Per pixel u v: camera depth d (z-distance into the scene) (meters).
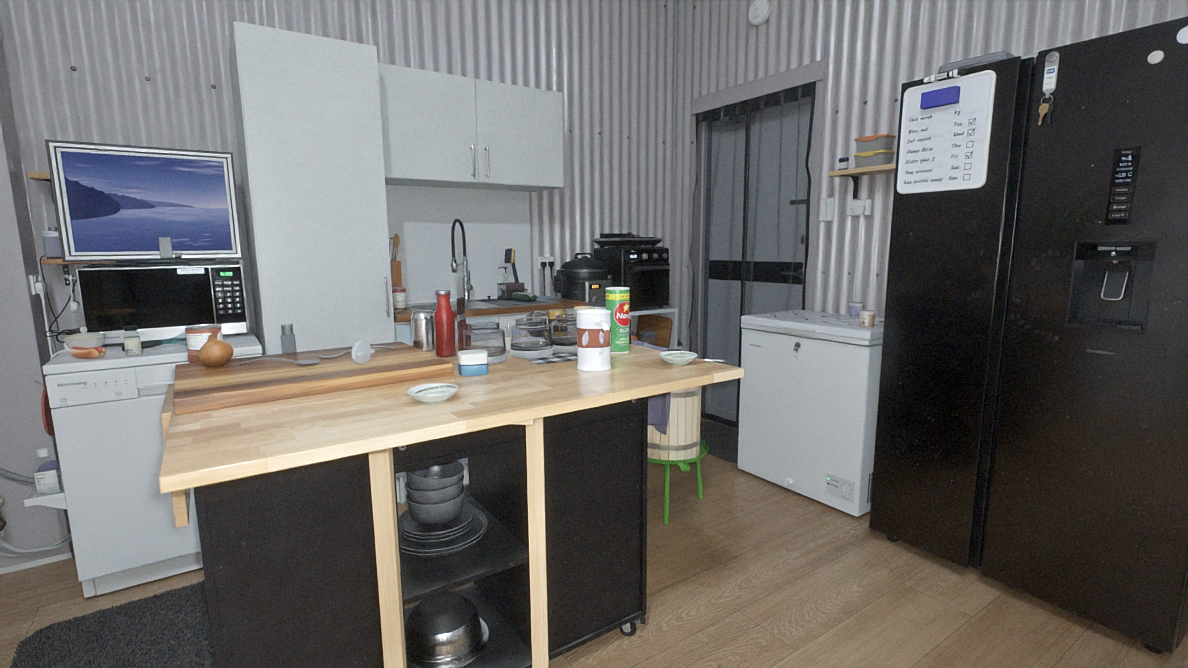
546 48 3.329
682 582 2.046
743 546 2.285
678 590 1.999
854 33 2.834
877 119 2.782
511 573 1.633
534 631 1.263
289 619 1.167
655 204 3.939
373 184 2.419
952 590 1.985
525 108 2.957
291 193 2.252
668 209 4.012
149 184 2.244
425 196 3.030
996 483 1.909
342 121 2.322
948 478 2.035
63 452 1.831
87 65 2.252
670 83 3.880
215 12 2.457
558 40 3.368
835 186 2.998
